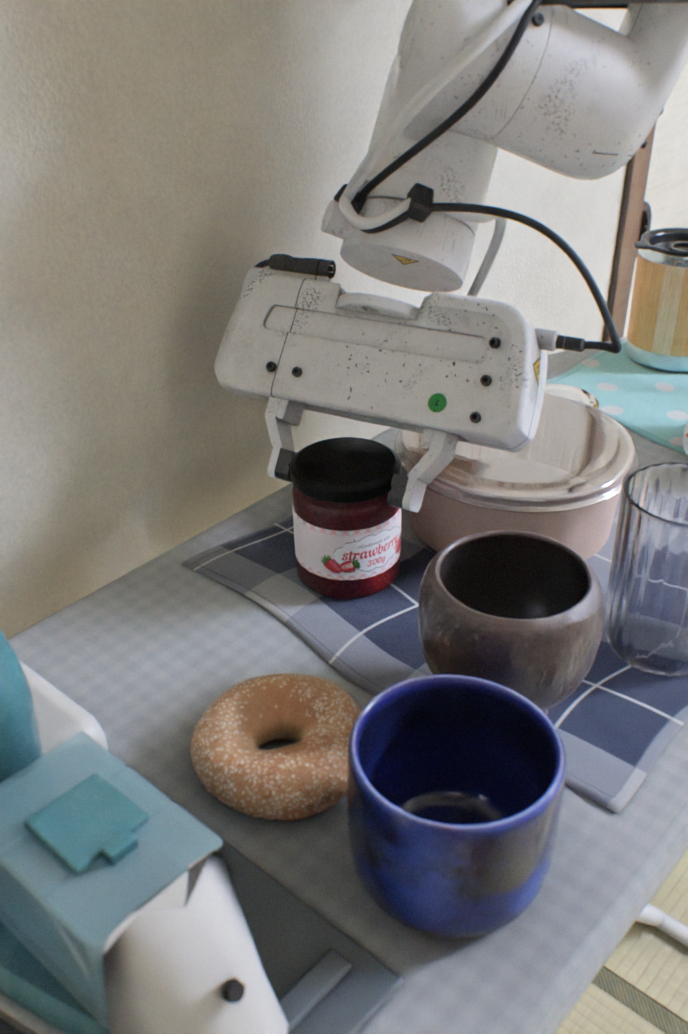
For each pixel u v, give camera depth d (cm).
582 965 40.1
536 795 42.6
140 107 56.2
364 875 40.6
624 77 50.4
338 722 48.0
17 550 60.7
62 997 35.8
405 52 49.9
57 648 56.7
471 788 45.8
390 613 59.0
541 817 37.2
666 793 47.3
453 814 45.3
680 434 77.7
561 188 94.0
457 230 56.5
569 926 41.3
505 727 43.2
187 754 49.7
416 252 55.5
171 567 63.3
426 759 45.4
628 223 105.3
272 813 45.2
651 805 46.7
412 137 55.8
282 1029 34.5
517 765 43.6
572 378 86.7
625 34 53.4
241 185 63.9
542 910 42.0
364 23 67.1
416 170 55.6
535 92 49.7
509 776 44.3
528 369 53.1
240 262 66.2
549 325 101.8
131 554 68.2
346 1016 37.7
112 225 57.6
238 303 61.5
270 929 40.9
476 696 43.3
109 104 54.7
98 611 59.5
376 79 69.8
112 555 66.9
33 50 50.3
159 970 32.3
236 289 66.8
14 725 36.3
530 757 42.5
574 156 52.5
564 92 49.8
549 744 40.5
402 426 59.0
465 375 54.7
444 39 47.9
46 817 35.2
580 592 50.0
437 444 55.6
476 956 40.2
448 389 55.0
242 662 55.5
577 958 40.2
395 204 55.7
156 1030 32.9
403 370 56.3
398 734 43.9
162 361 64.1
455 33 47.8
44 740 39.8
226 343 61.4
